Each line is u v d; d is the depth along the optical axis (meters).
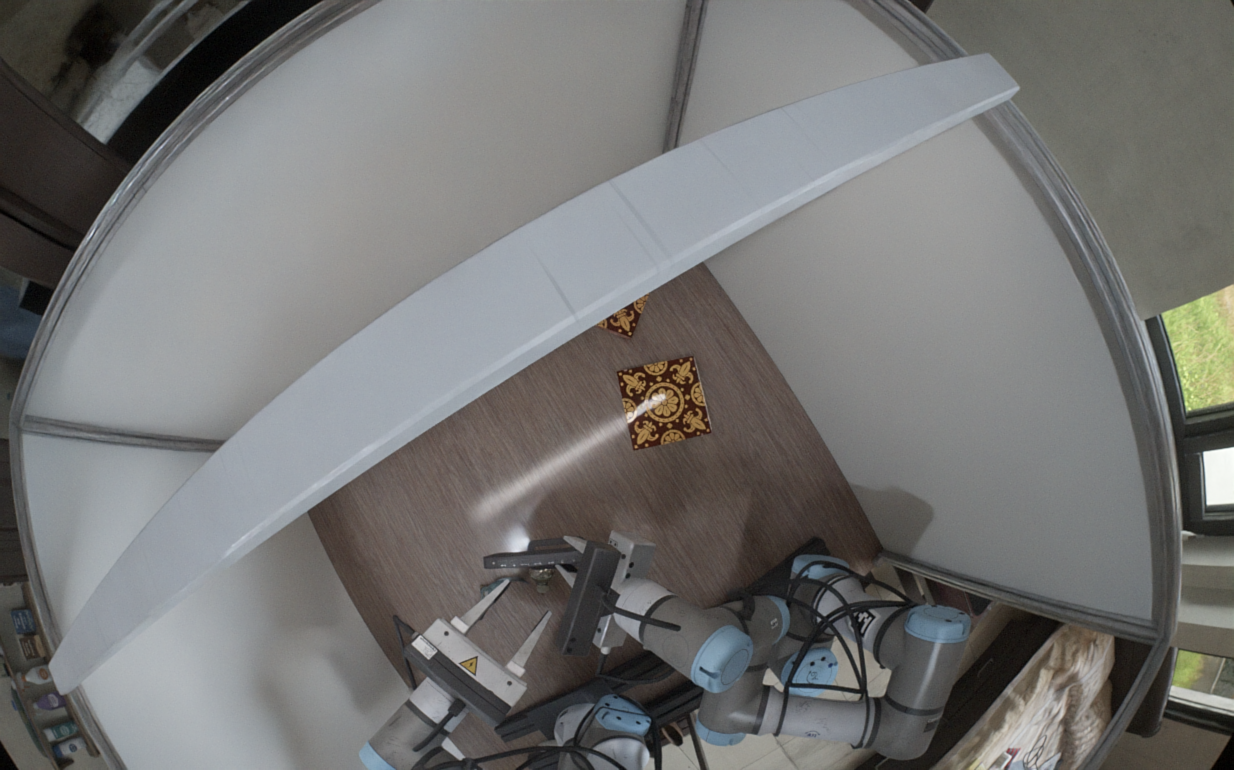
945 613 0.287
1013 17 0.408
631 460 0.753
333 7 0.178
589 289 0.112
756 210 0.118
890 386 0.489
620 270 0.113
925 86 0.136
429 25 0.257
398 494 0.734
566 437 0.761
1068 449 0.236
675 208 0.117
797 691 0.439
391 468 0.744
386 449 0.110
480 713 0.300
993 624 1.437
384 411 0.105
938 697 0.237
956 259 0.297
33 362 0.126
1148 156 0.275
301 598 0.556
